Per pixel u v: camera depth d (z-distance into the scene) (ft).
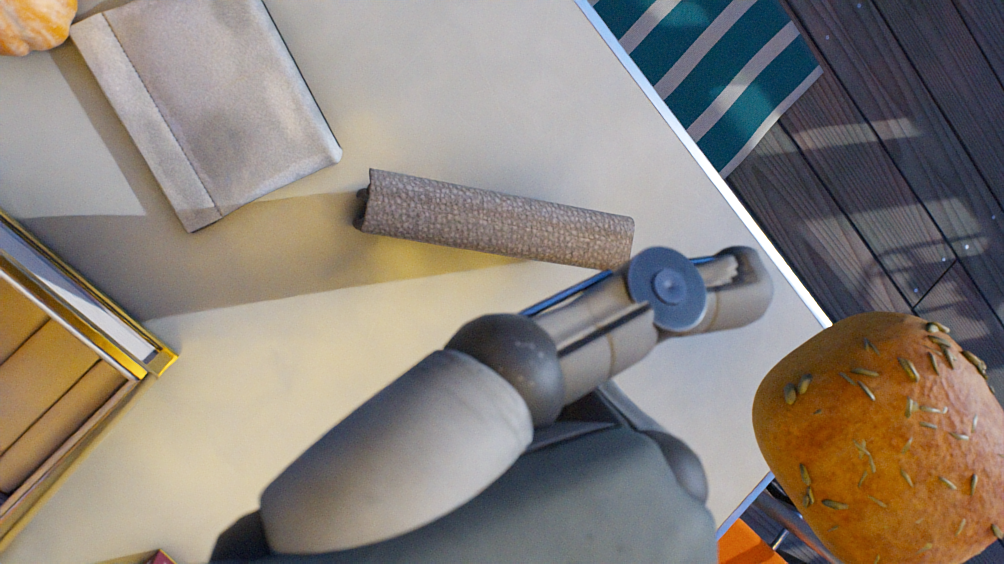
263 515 0.291
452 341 0.368
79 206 1.134
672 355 1.468
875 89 4.288
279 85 1.137
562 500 0.298
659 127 1.405
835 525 0.846
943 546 0.809
